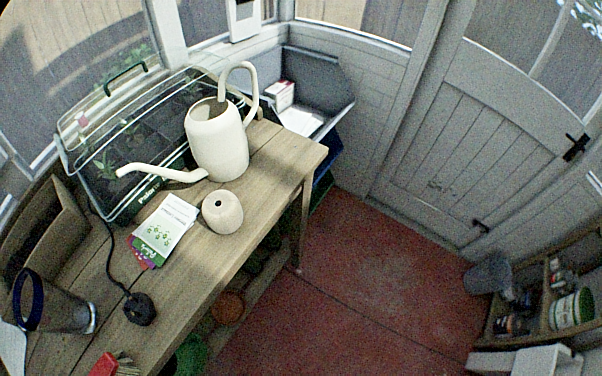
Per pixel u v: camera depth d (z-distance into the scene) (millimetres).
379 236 1314
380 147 1069
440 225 1254
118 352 214
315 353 941
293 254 1018
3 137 162
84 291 265
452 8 478
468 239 1180
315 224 1333
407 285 1151
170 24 427
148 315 253
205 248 343
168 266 318
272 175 432
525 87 497
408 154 1061
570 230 614
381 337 992
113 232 339
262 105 584
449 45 581
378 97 870
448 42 575
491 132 711
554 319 525
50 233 239
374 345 969
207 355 702
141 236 334
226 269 327
